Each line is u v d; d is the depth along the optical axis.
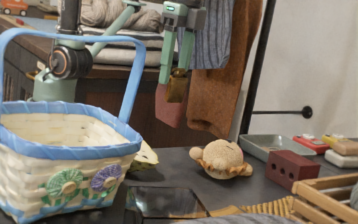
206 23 1.185
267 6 1.374
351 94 1.468
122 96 1.566
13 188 0.574
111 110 1.560
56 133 0.714
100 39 0.616
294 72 1.652
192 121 1.459
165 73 0.909
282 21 1.695
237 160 0.835
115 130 0.701
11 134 0.548
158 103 1.322
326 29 1.542
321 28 1.558
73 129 0.728
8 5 2.396
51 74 1.082
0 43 0.538
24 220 0.586
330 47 1.530
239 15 1.244
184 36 0.939
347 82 1.479
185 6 0.875
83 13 1.552
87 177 0.608
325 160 1.060
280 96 1.705
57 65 1.054
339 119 1.503
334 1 1.517
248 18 1.281
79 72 1.074
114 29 1.404
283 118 1.693
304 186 0.570
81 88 1.478
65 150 0.554
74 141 0.733
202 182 0.827
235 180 0.860
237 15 1.249
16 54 1.894
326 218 0.545
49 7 2.817
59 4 1.654
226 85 1.311
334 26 1.517
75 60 1.052
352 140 1.265
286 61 1.681
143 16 1.651
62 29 1.065
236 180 0.861
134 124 1.623
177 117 1.259
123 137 0.686
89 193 0.629
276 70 1.720
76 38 0.592
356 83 1.453
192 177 0.841
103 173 0.609
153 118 1.657
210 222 0.403
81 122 0.733
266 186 0.857
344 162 1.018
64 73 1.053
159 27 1.668
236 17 1.252
